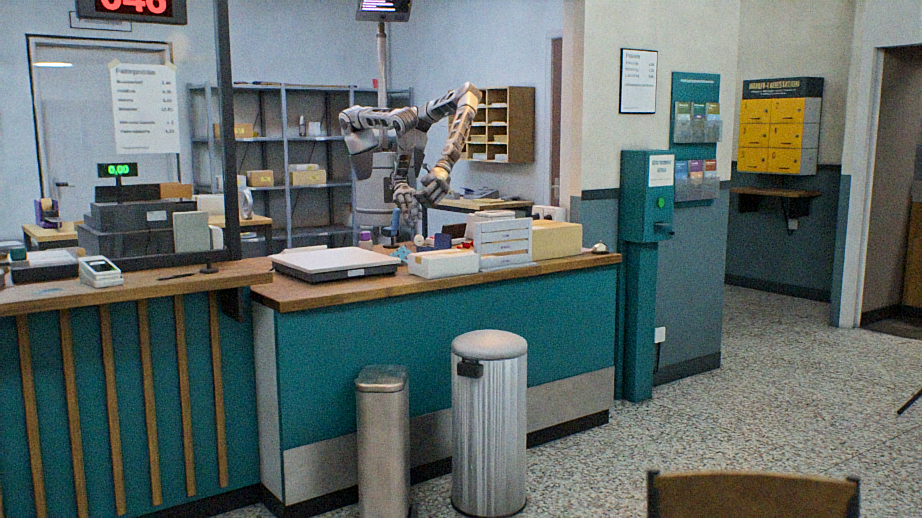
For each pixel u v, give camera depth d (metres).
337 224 6.978
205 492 2.871
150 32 5.865
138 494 2.727
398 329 2.994
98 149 5.855
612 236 3.991
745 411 3.974
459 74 6.264
